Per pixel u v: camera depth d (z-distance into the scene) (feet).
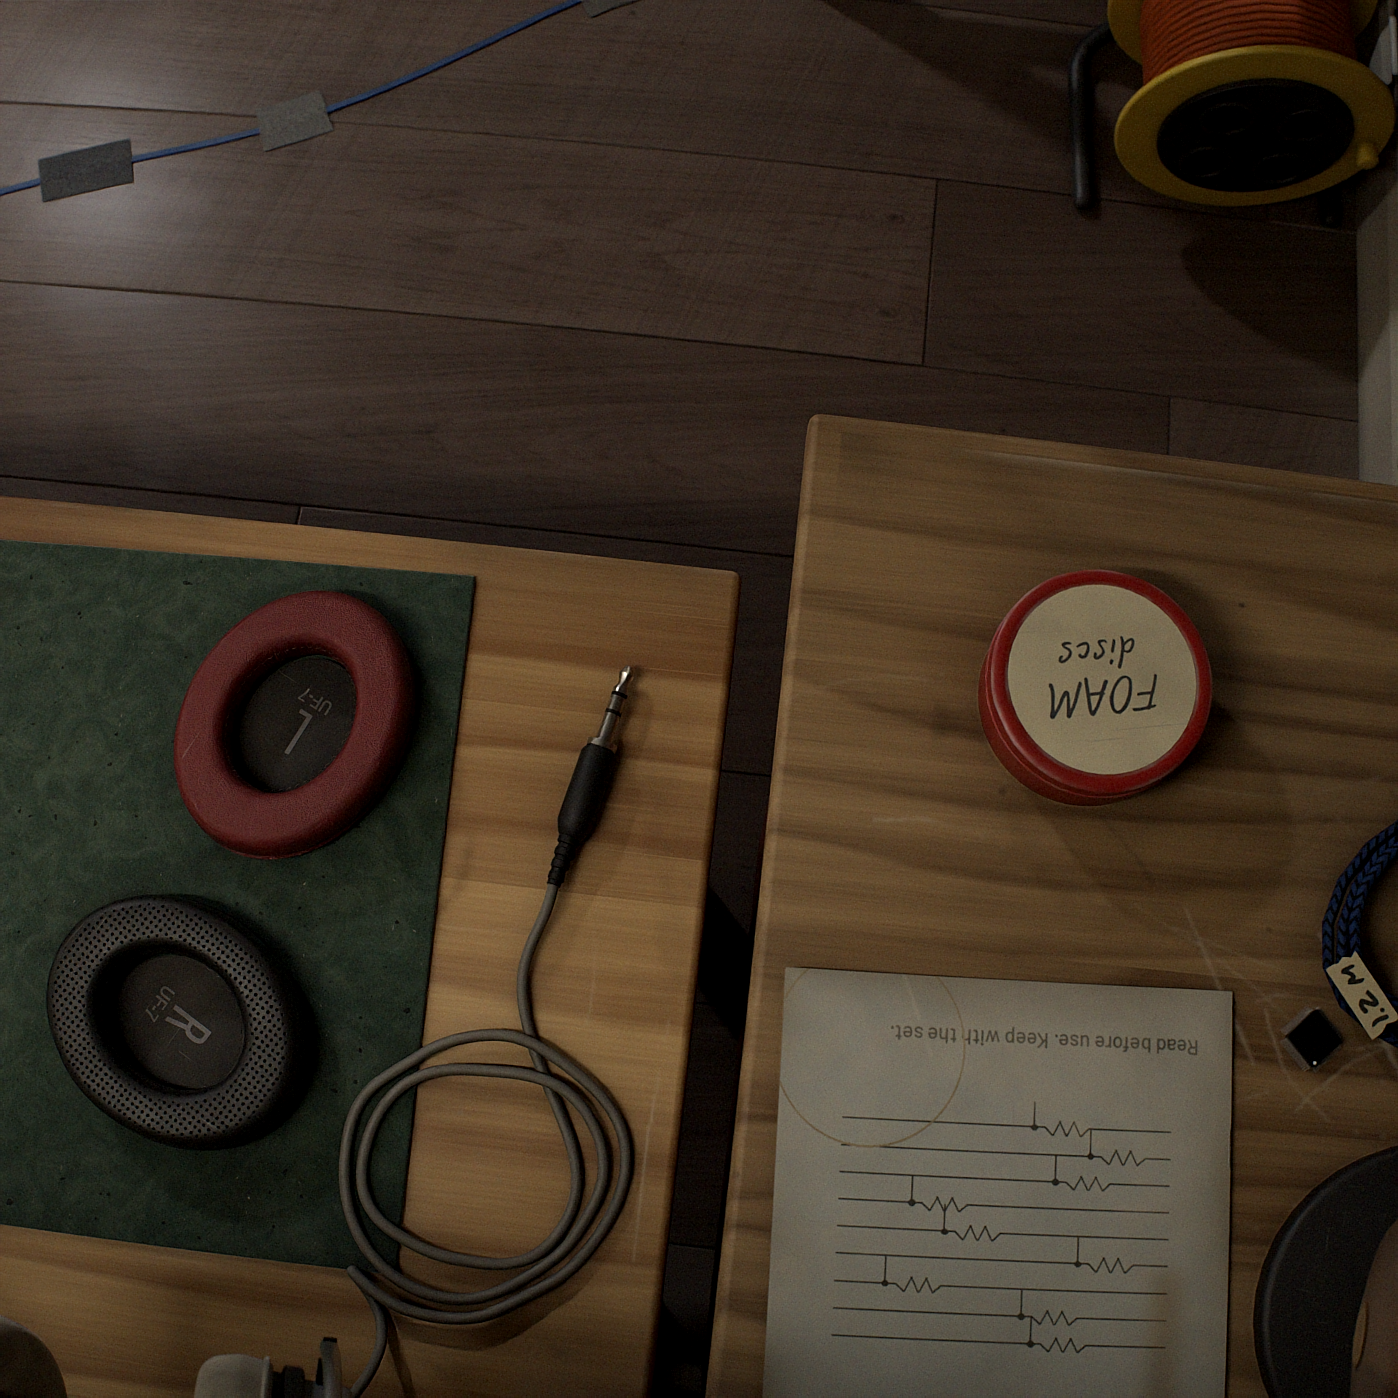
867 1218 1.690
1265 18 4.204
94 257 4.907
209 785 1.971
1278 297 4.875
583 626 2.099
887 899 1.775
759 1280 1.686
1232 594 1.852
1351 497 1.878
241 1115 1.884
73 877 2.017
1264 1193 1.704
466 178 4.960
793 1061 1.722
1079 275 4.887
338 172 4.967
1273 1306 1.643
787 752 1.811
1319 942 1.763
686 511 4.717
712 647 2.093
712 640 2.095
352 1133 1.938
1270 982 1.754
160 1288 1.916
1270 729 1.817
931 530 1.868
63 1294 1.913
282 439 4.769
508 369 4.817
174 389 4.807
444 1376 1.895
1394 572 1.858
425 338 4.840
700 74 5.044
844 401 4.793
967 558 1.861
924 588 1.853
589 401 4.793
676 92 5.029
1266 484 1.882
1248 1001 1.749
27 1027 1.975
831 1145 1.706
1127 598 1.747
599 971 2.002
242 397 4.800
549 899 1.992
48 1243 1.927
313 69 5.055
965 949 1.763
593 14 5.089
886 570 1.857
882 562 1.860
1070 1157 1.703
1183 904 1.773
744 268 4.889
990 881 1.779
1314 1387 1.622
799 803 1.798
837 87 5.033
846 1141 1.707
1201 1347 1.661
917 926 1.768
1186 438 4.770
